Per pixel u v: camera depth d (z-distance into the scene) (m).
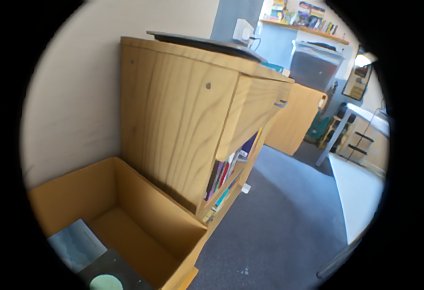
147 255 0.373
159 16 0.361
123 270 0.261
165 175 0.356
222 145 0.256
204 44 0.251
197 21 0.471
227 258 0.780
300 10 2.128
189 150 0.295
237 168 0.804
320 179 1.677
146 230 0.421
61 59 0.240
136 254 0.368
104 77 0.324
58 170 0.316
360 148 2.372
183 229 0.320
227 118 0.238
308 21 2.123
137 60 0.297
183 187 0.336
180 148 0.306
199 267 0.715
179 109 0.278
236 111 0.227
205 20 0.497
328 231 1.048
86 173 0.340
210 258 0.764
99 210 0.417
